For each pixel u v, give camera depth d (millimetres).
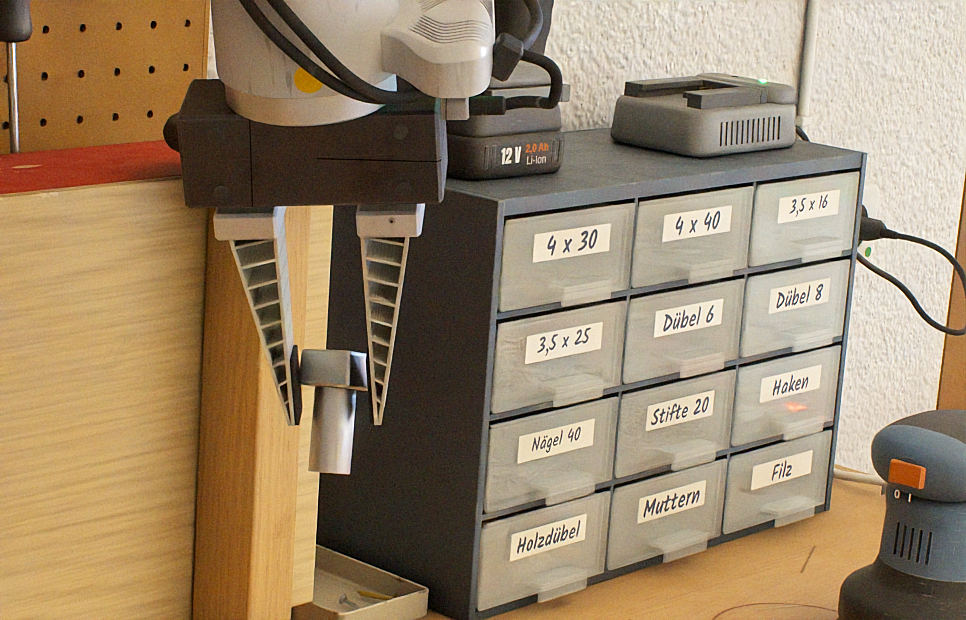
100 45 1342
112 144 1363
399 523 1454
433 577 1439
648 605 1479
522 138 1438
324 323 1291
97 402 1184
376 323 1015
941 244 2105
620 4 1710
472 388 1398
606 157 1543
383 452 1456
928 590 1386
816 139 1928
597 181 1452
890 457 1380
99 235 1164
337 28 915
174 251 1202
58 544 1183
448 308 1404
